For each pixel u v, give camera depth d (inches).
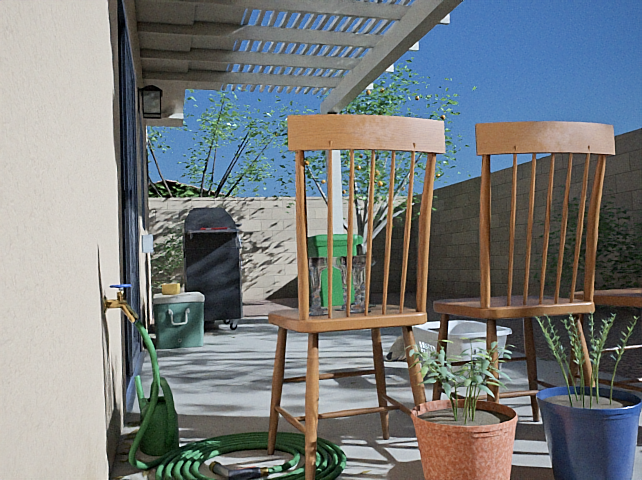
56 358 35.43
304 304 57.09
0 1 24.87
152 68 225.60
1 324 23.78
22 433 26.68
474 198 348.63
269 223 404.99
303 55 221.32
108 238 70.93
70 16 44.71
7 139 25.47
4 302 24.31
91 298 53.05
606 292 79.33
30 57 30.44
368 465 65.16
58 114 38.39
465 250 360.67
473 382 52.77
